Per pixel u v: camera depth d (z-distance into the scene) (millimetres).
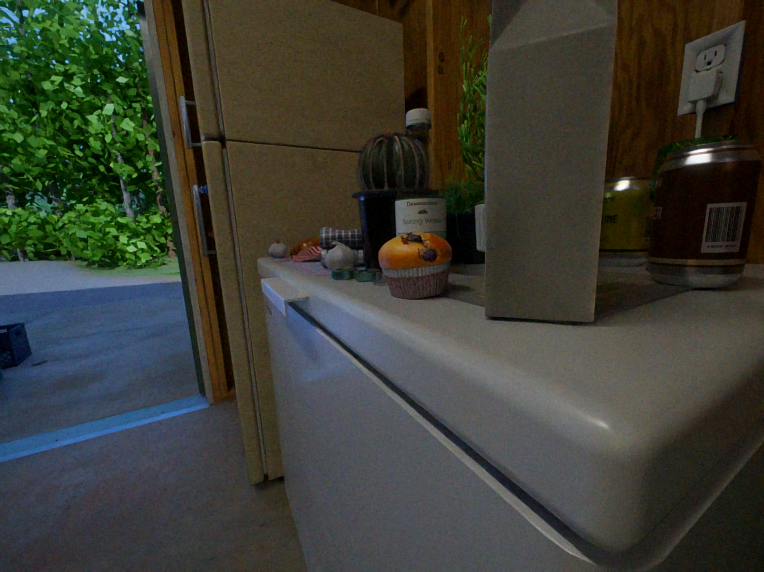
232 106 916
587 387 124
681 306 232
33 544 965
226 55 892
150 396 1851
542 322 208
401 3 1414
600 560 121
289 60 973
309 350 482
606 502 106
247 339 1036
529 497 150
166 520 1028
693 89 512
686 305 234
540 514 141
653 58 670
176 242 1681
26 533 1003
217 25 873
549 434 120
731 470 161
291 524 996
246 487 1150
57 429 1558
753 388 153
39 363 2436
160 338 2936
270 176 991
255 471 1097
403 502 252
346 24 1041
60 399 1860
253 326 1028
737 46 479
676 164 275
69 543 963
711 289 283
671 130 658
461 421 166
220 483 1174
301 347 533
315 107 1029
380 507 298
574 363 145
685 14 619
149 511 1065
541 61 178
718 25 523
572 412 115
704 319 200
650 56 673
